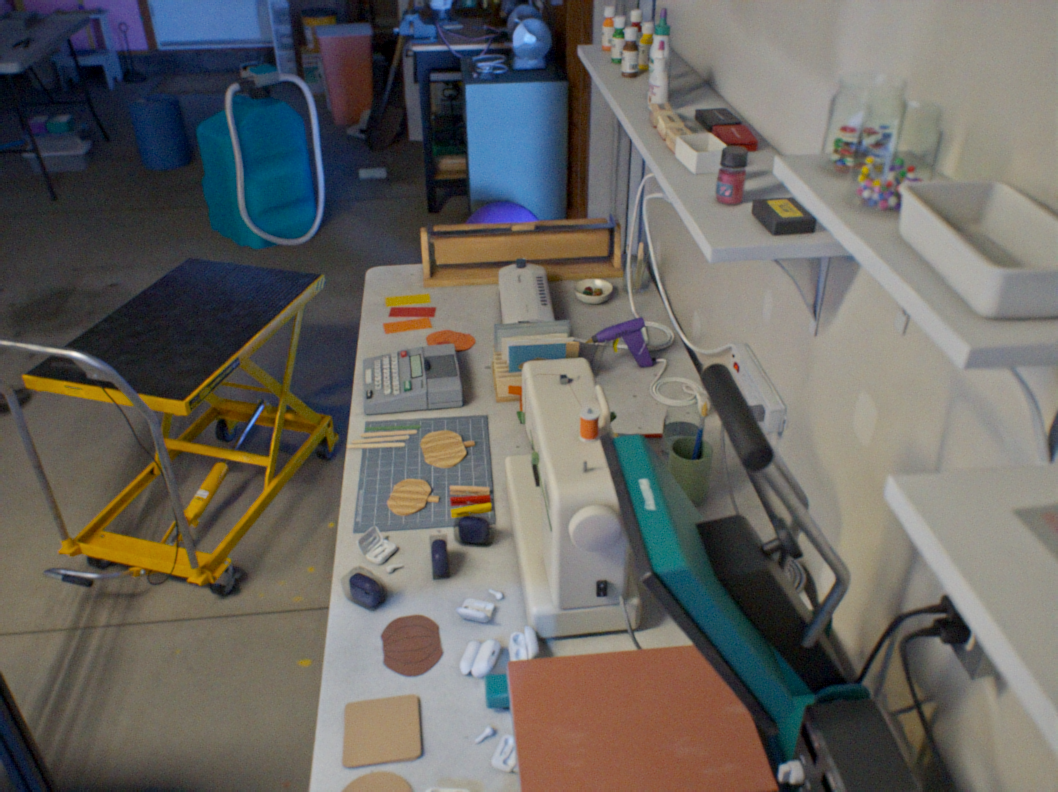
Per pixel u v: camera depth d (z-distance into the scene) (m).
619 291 2.356
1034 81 0.870
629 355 2.085
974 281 0.744
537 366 1.501
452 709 1.277
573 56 3.891
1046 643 0.562
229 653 2.306
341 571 1.507
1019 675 0.551
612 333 1.969
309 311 3.849
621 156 3.475
